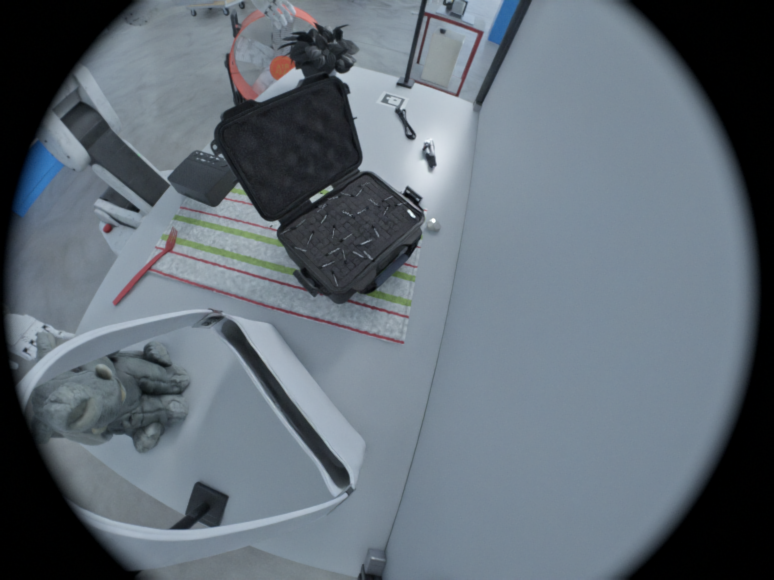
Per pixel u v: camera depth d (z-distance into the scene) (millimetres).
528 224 267
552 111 263
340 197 439
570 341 157
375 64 2151
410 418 388
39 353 157
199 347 375
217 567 662
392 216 439
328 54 549
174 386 323
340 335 422
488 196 440
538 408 164
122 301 374
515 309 244
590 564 72
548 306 194
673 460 64
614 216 143
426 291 478
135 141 1378
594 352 133
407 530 272
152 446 280
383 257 401
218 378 363
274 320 414
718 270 68
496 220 369
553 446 135
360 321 433
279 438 347
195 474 301
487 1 5647
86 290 965
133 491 704
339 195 440
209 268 424
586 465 106
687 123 86
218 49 2015
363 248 406
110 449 280
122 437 293
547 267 211
